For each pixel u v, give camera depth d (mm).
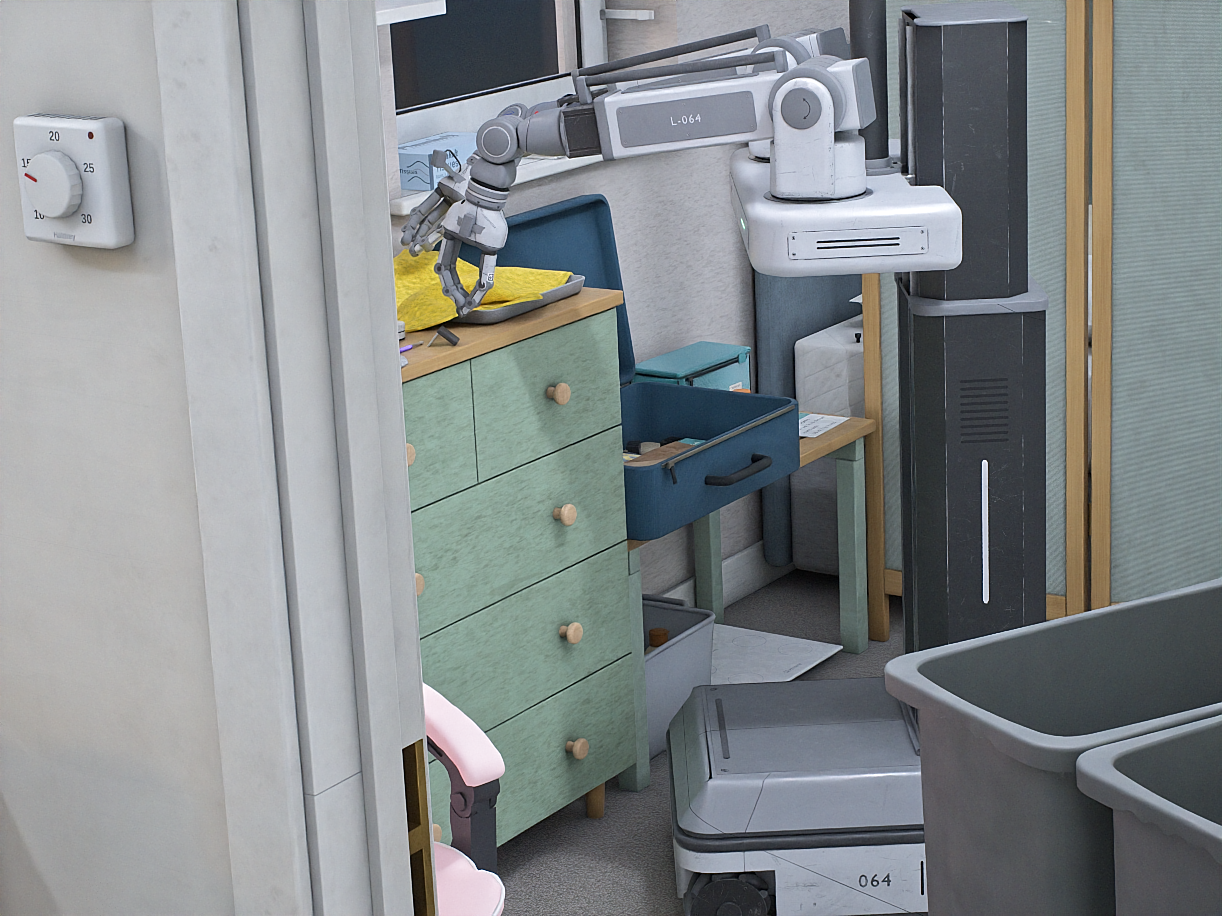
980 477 3711
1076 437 4711
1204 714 2274
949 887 2420
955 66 3580
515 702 3987
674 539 5136
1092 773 2157
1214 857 2031
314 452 1751
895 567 5010
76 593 1881
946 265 3466
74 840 1951
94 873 1947
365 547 1788
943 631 3779
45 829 1967
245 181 1677
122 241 1745
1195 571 4704
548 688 4056
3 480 1896
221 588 1771
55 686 1920
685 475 4299
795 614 5242
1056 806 2260
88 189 1735
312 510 1756
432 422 3737
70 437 1844
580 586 4097
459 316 3909
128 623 1857
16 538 1904
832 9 5409
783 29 5257
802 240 3451
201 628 1816
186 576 1811
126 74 1726
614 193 4827
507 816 4004
